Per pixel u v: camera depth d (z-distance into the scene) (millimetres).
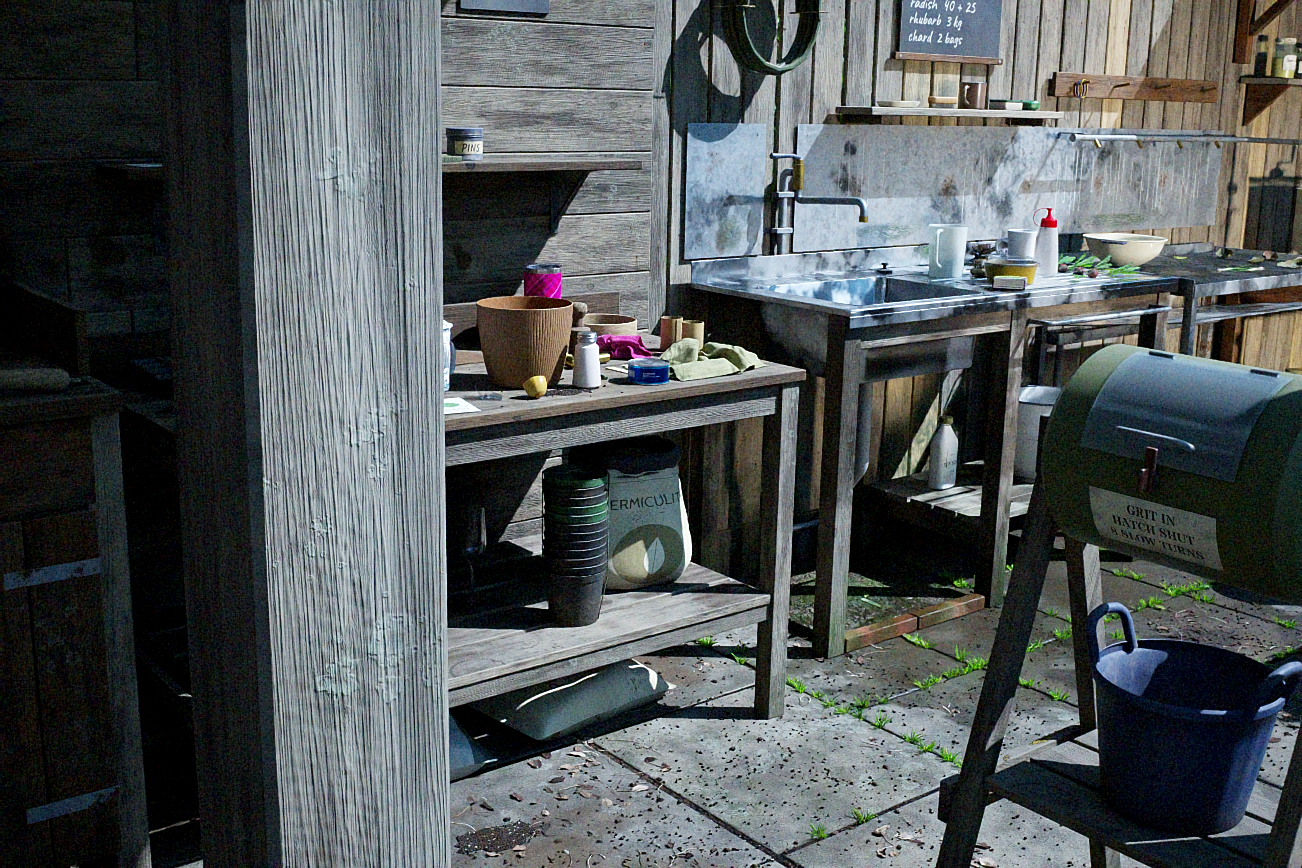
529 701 3084
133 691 2334
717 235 3845
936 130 4308
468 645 2813
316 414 534
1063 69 4650
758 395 2995
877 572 4128
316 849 570
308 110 509
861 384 3775
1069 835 2704
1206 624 3833
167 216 560
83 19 2655
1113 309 4040
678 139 3712
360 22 514
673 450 3132
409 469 563
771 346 3708
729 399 2945
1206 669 2214
